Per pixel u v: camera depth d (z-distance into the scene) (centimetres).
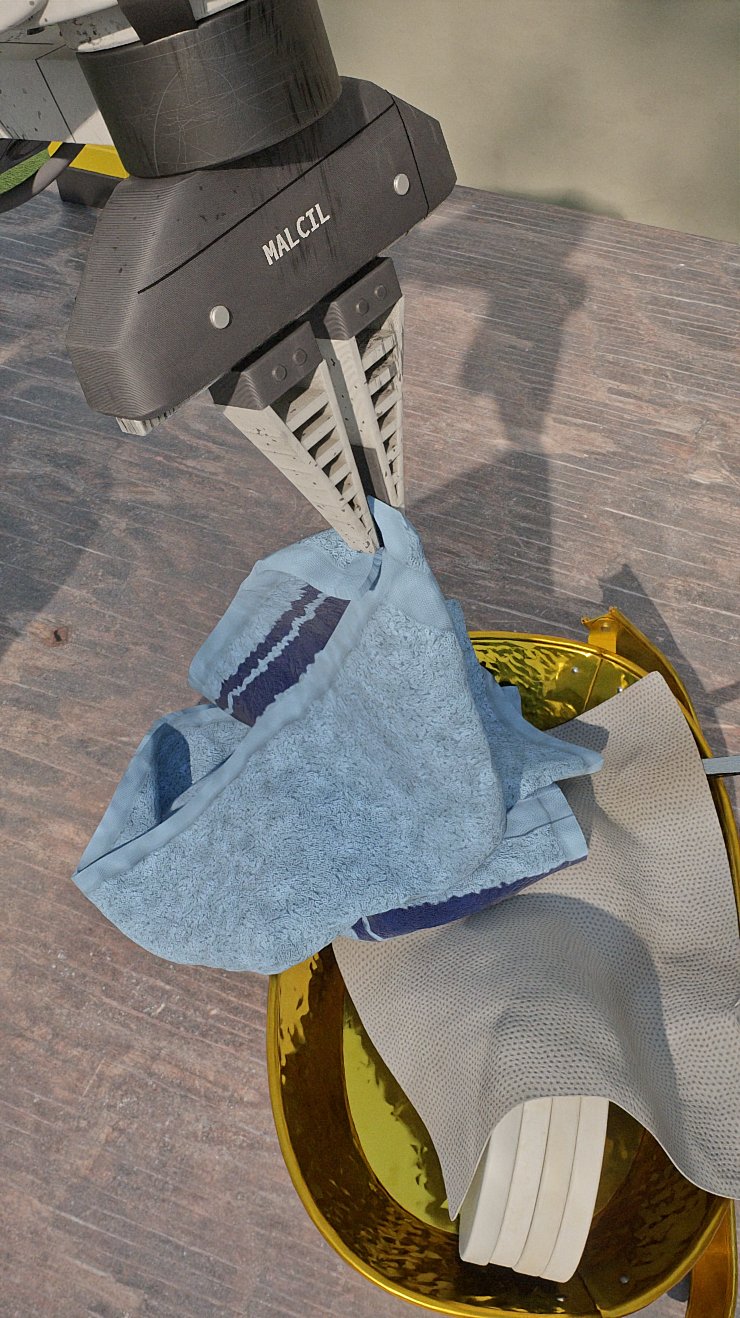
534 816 48.4
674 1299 44.6
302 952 44.4
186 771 57.4
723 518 68.8
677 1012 45.1
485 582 65.7
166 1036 50.3
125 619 63.9
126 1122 48.2
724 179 163.7
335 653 42.8
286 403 32.0
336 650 42.6
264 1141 47.8
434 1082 42.4
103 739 59.3
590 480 70.6
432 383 75.7
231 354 28.2
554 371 76.5
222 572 66.0
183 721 56.6
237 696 50.9
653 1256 40.9
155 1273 44.9
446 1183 40.3
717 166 162.6
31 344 77.6
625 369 76.7
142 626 63.6
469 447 72.2
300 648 47.2
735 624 64.1
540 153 170.3
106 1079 49.2
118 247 26.6
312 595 42.0
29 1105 48.6
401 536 35.7
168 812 54.7
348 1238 40.6
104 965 52.2
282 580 40.2
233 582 65.5
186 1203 46.4
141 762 53.2
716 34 148.5
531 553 67.1
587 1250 42.8
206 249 26.8
